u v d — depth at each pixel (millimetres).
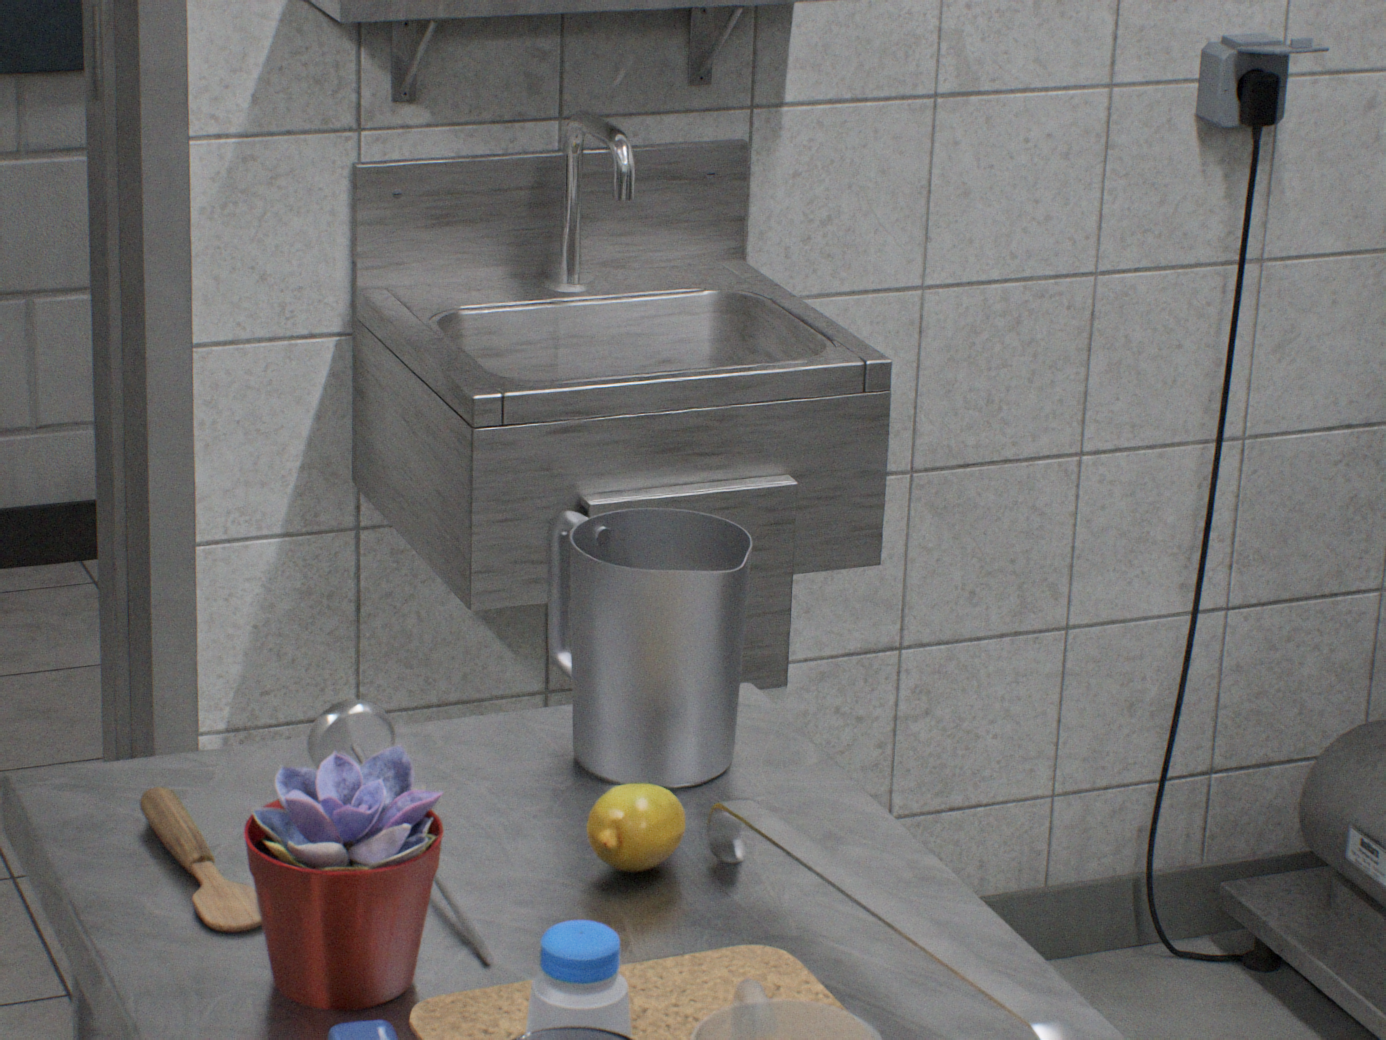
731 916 1914
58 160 4655
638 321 3210
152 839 1983
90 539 4851
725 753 2089
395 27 3130
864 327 3431
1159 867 3814
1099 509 3616
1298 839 3875
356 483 3260
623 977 1832
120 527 3304
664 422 2972
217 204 3129
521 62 3193
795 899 1937
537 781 2078
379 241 3185
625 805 1938
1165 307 3559
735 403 2993
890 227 3403
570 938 1634
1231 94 3451
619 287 3227
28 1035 3548
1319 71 3531
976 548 3574
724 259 3328
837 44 3311
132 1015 1782
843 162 3358
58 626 4621
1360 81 3554
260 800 2039
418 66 3113
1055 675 3669
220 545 3247
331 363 3226
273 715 3331
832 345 3075
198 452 3206
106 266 3216
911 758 3635
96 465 3383
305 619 3308
